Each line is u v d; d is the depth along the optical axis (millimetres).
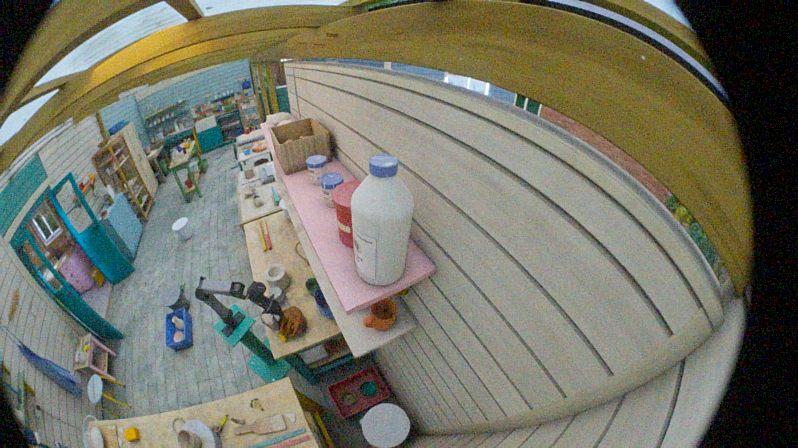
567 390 259
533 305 317
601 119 142
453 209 438
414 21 305
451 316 568
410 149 491
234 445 751
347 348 1796
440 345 675
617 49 80
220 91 4954
